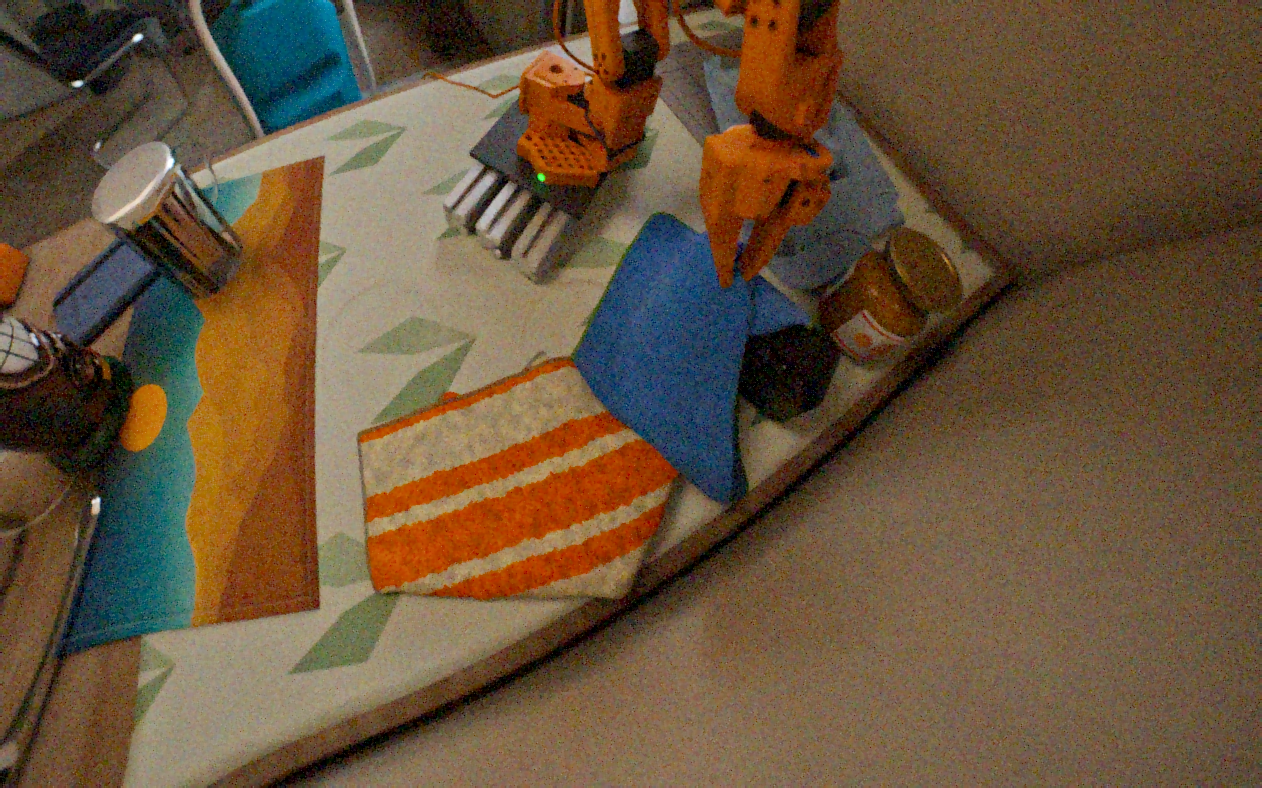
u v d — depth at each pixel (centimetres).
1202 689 7.4
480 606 24.6
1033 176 34.1
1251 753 6.8
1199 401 13.3
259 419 30.5
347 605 24.6
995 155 36.1
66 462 27.1
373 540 25.7
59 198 157.0
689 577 25.8
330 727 21.0
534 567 23.8
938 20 37.3
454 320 34.8
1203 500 10.2
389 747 21.1
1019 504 11.7
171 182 28.4
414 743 20.4
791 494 28.5
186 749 20.1
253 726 20.8
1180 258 25.5
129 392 30.9
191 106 182.8
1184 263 24.5
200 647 22.8
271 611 24.0
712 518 26.6
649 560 25.5
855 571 14.0
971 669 8.3
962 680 8.2
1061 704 7.4
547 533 24.7
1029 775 6.8
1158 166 29.4
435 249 38.4
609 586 22.9
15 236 146.5
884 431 26.4
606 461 25.7
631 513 24.4
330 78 124.1
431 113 48.1
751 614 16.4
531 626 23.9
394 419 30.3
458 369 32.6
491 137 40.4
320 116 48.8
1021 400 17.2
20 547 25.4
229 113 177.2
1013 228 36.3
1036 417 15.4
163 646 22.6
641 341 28.6
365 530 26.2
